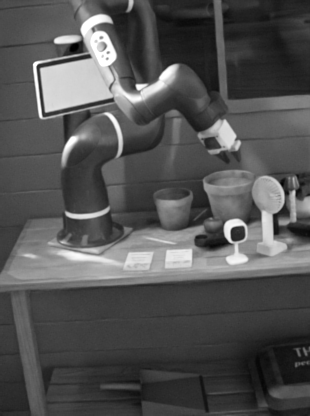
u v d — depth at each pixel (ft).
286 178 8.147
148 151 8.953
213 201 8.436
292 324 9.576
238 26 11.579
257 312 9.539
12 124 8.903
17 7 8.493
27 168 9.067
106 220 8.325
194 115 6.956
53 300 9.585
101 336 9.718
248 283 9.421
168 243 8.236
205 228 8.325
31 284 7.636
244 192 8.295
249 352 9.721
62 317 9.655
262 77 12.694
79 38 7.783
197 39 12.538
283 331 9.610
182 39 12.547
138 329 9.668
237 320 9.582
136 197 9.128
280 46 12.522
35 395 8.156
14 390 10.026
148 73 7.900
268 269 7.497
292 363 8.746
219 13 8.406
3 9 8.504
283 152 8.899
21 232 8.858
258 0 12.302
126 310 9.592
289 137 8.852
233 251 7.914
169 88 6.812
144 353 9.776
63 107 7.895
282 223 8.475
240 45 12.543
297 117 8.761
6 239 9.354
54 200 9.176
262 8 12.340
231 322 9.594
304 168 8.950
